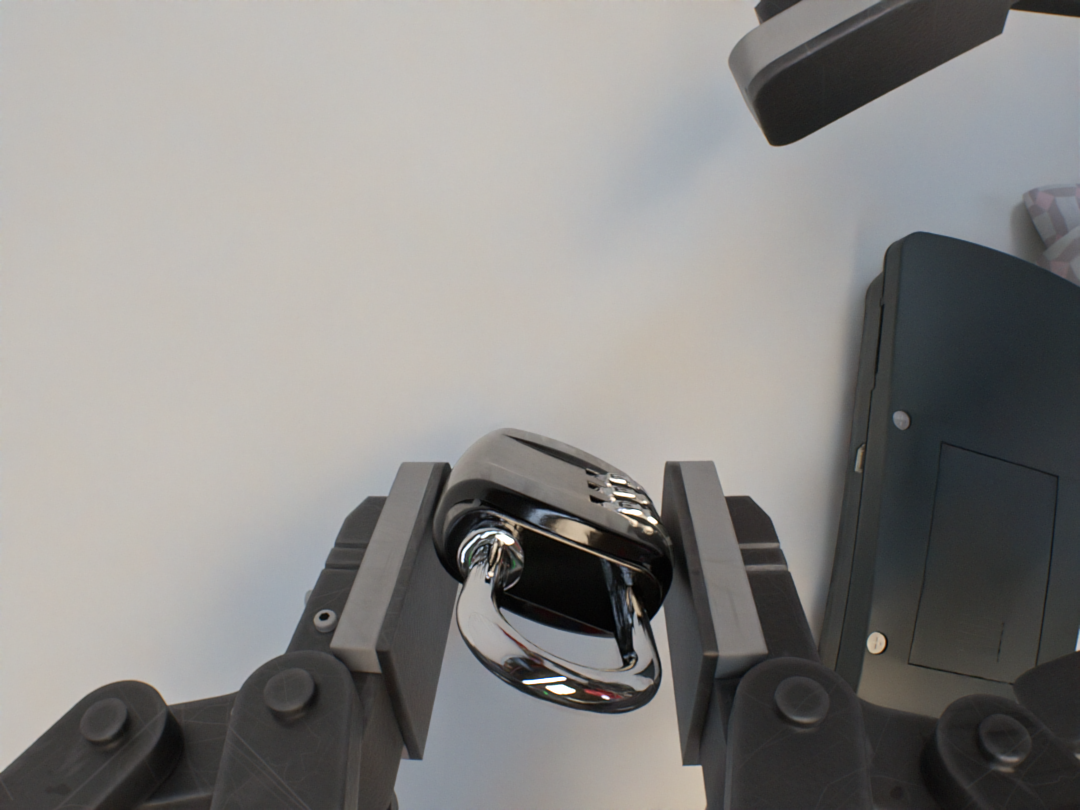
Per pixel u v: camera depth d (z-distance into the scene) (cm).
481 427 16.4
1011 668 12.5
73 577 15.3
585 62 19.6
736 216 18.1
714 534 7.8
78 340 17.2
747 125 19.0
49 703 14.4
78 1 21.2
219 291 17.5
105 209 18.4
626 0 20.4
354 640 6.6
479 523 7.1
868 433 14.6
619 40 19.9
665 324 17.2
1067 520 13.3
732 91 19.3
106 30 20.6
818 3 6.6
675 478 8.9
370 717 6.3
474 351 17.0
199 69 19.8
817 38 6.6
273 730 5.6
